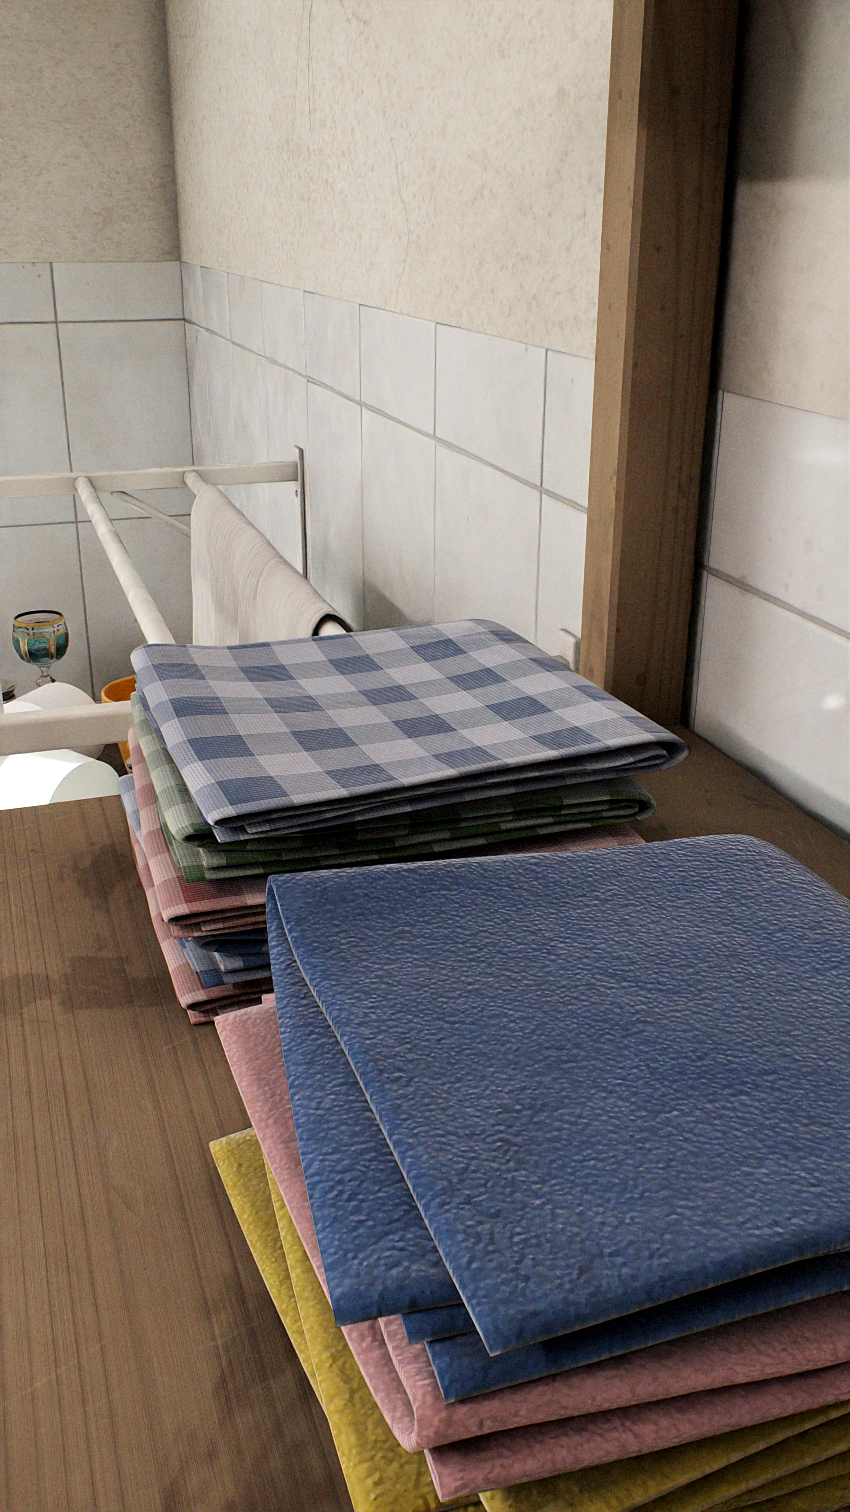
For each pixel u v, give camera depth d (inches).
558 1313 8.49
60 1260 12.78
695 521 24.72
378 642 21.18
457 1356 8.63
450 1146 10.00
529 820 16.91
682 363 23.45
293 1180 11.01
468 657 20.53
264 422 61.70
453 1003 11.83
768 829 21.74
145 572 84.93
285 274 54.25
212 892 16.05
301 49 47.84
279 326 56.39
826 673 21.91
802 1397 9.22
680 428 23.91
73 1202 13.52
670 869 14.16
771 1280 9.26
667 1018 11.63
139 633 86.28
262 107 54.56
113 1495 10.45
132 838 20.25
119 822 21.86
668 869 14.16
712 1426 9.03
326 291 48.57
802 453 21.81
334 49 43.98
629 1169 9.79
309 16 46.34
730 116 22.12
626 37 21.73
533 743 17.13
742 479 23.62
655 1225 9.22
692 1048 11.22
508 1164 9.83
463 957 12.56
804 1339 9.22
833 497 21.16
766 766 24.01
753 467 23.24
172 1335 11.94
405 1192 9.70
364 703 18.85
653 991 12.03
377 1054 11.07
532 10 29.41
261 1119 11.75
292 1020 11.76
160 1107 14.96
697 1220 9.26
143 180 76.45
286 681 19.64
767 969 12.38
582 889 13.79
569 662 31.21
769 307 22.19
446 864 13.98
